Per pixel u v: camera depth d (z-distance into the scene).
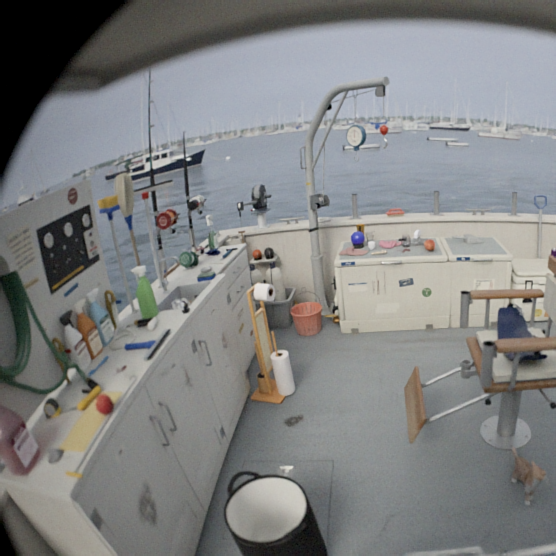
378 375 2.847
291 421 2.415
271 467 2.076
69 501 0.773
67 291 1.242
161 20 0.205
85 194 1.293
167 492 1.369
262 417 2.437
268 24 0.298
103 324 1.467
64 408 1.085
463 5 0.304
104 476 0.964
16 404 0.886
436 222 3.651
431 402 2.587
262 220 3.498
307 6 0.279
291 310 3.270
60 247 1.161
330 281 3.838
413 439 1.983
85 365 1.315
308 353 3.102
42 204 0.993
